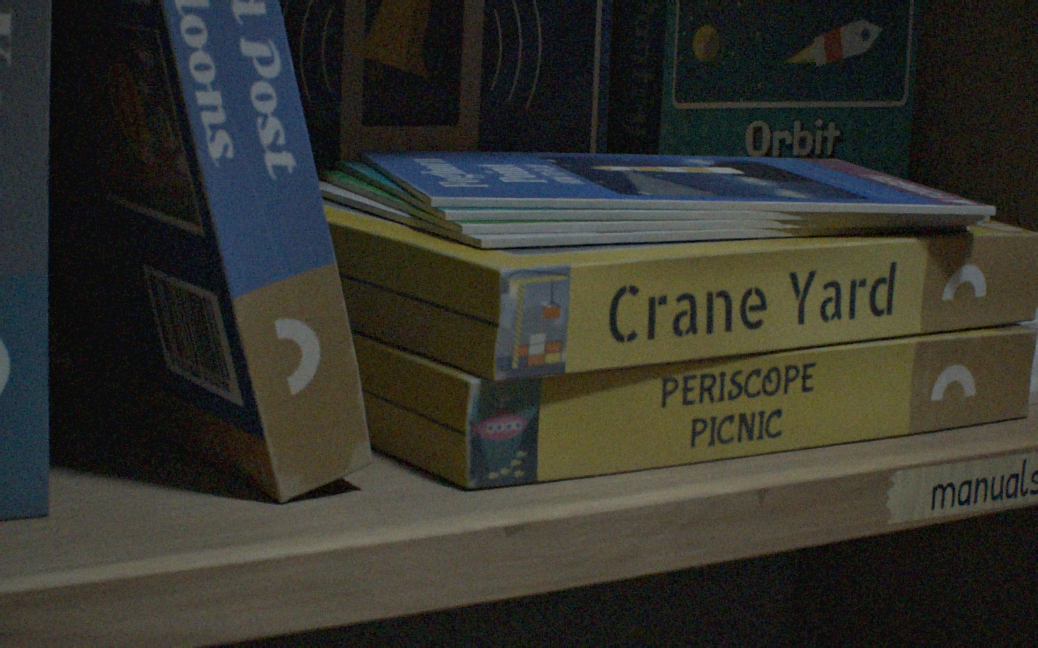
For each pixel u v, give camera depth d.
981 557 0.773
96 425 0.488
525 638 0.792
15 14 0.386
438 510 0.431
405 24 0.611
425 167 0.532
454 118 0.626
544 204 0.477
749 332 0.479
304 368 0.425
